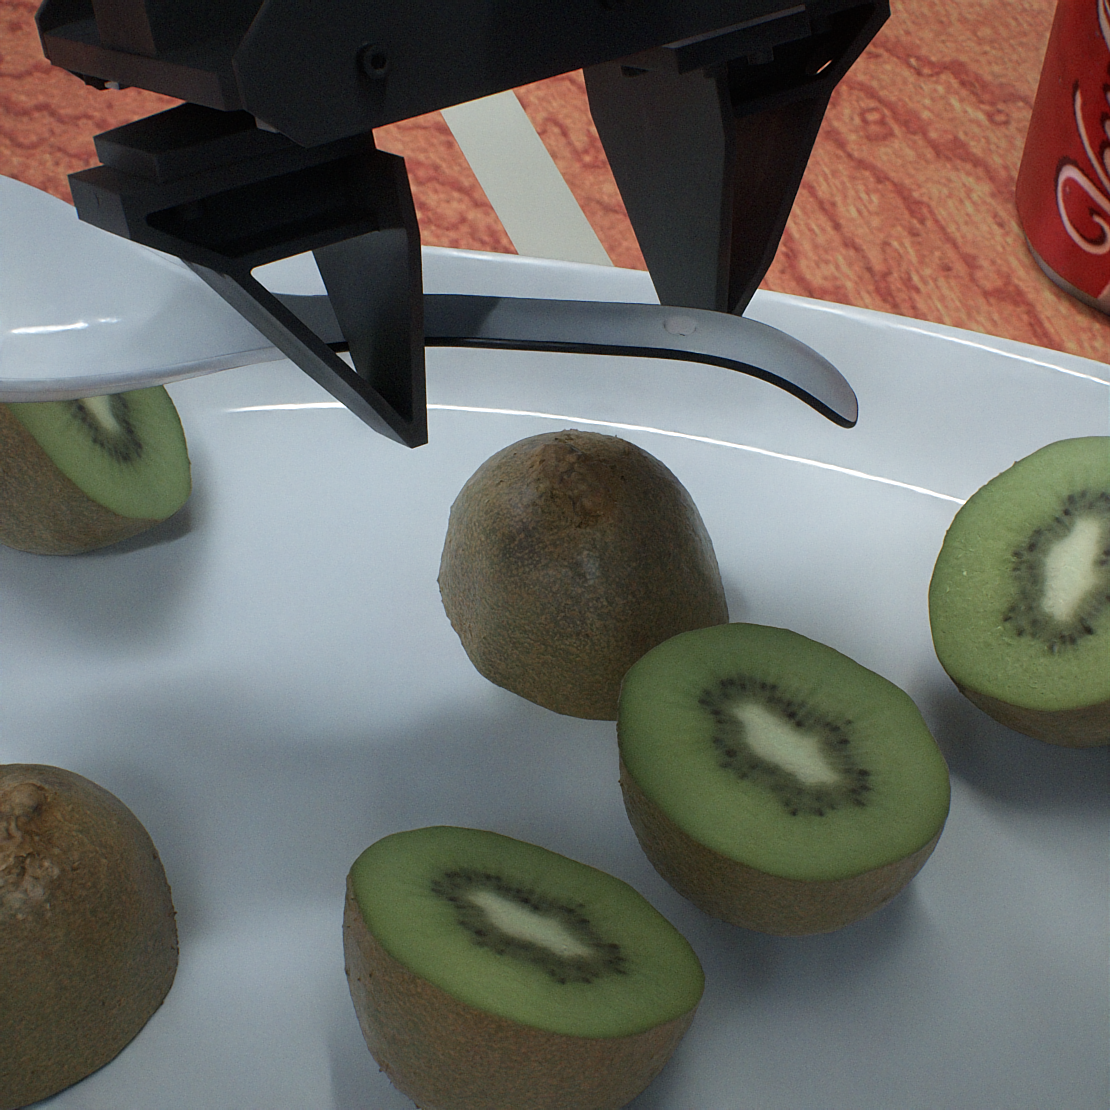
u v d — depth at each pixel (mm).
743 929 468
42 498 485
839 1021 457
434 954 412
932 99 633
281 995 454
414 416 414
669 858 443
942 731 499
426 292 547
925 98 633
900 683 506
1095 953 469
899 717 457
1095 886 478
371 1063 447
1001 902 475
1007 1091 450
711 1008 457
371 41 359
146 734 489
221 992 454
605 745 493
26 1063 431
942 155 620
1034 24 654
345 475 533
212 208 399
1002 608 481
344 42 357
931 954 467
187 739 488
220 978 456
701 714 452
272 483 530
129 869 439
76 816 437
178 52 379
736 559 524
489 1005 404
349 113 360
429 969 408
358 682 499
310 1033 450
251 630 506
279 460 535
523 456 495
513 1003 406
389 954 408
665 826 437
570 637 485
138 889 440
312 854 473
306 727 492
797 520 532
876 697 460
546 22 371
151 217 394
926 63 642
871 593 520
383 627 508
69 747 486
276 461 534
